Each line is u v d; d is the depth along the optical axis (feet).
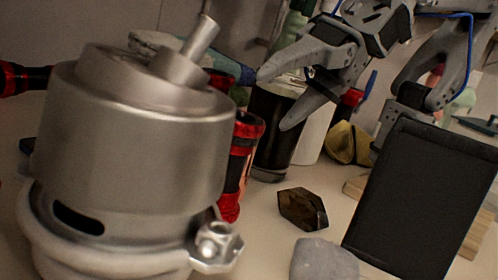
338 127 2.088
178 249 0.654
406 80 1.479
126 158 0.549
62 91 0.557
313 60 1.044
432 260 1.032
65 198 0.571
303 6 1.884
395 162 1.021
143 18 2.292
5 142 1.187
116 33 2.251
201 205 0.640
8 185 0.986
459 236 0.996
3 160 1.089
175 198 0.595
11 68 1.456
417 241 1.034
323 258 0.903
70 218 0.648
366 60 1.146
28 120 1.379
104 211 0.566
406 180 1.016
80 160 0.554
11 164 1.081
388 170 1.032
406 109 1.437
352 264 0.915
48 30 2.074
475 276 1.202
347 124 2.116
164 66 0.656
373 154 1.557
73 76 0.594
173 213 0.602
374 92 3.576
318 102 1.194
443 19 3.553
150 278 0.666
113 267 0.582
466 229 0.990
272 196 1.340
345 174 1.754
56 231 0.614
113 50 0.705
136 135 0.542
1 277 0.716
